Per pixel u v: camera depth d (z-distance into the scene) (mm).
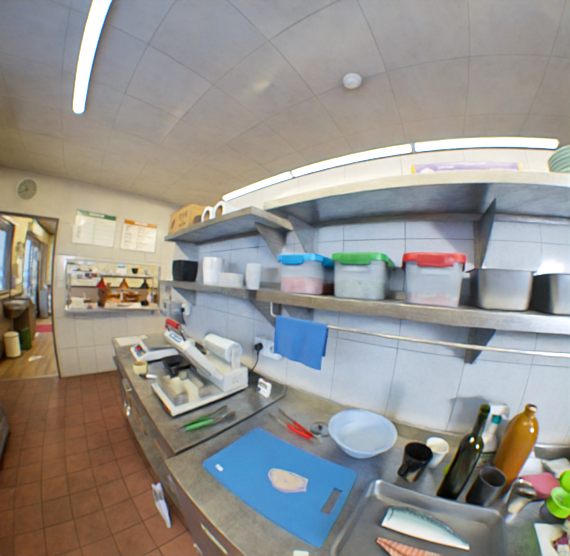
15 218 1527
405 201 548
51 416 938
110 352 2141
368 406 720
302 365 911
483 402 471
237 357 940
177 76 729
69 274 1645
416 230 643
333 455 545
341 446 529
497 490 218
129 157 1443
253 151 1596
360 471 467
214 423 661
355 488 405
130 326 2407
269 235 907
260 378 1039
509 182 276
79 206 1689
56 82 412
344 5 384
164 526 575
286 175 1968
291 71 779
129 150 1337
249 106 1054
